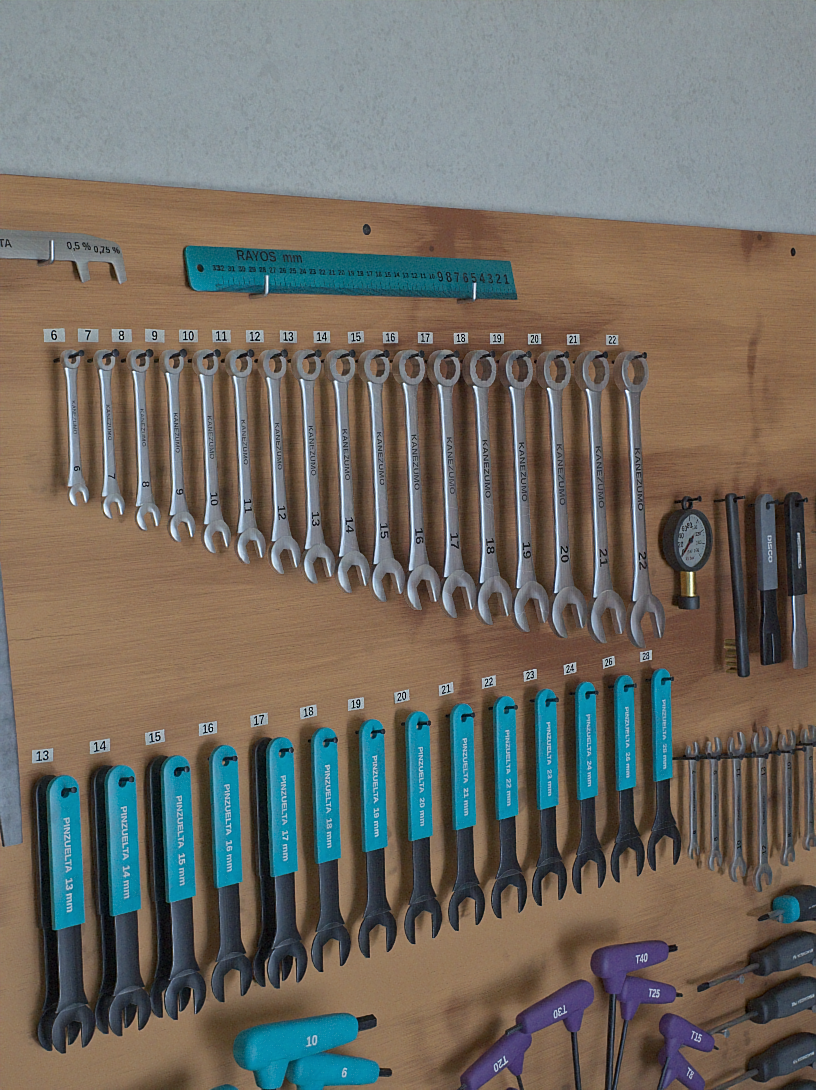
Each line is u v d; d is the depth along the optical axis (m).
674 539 1.728
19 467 1.253
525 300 1.602
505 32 1.596
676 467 1.760
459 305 1.545
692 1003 1.814
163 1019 1.359
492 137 1.590
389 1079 1.525
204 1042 1.387
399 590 1.467
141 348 1.320
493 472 1.582
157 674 1.342
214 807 1.358
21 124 1.264
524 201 1.622
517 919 1.628
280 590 1.420
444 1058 1.570
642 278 1.713
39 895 1.269
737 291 1.817
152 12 1.336
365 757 1.463
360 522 1.476
